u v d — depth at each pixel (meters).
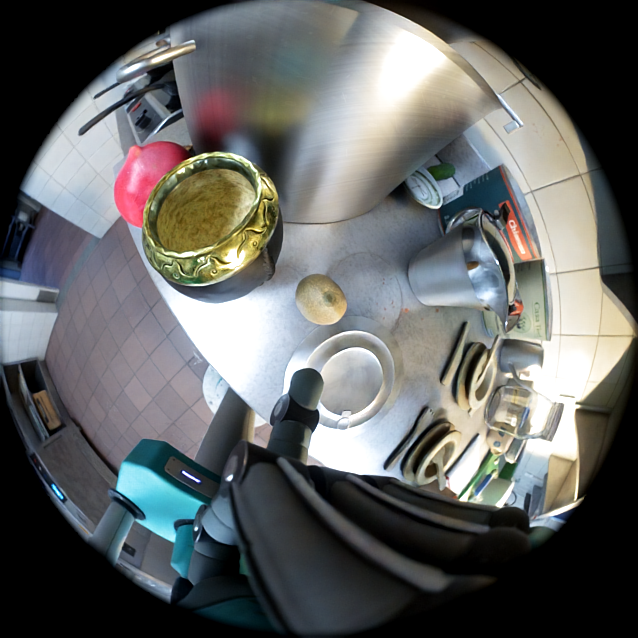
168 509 0.115
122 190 0.063
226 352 0.168
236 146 0.083
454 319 0.254
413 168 0.116
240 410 0.607
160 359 0.860
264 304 0.179
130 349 0.793
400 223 0.227
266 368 0.178
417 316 0.229
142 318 0.831
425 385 0.234
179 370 0.897
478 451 0.311
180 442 0.855
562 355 0.203
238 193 0.111
